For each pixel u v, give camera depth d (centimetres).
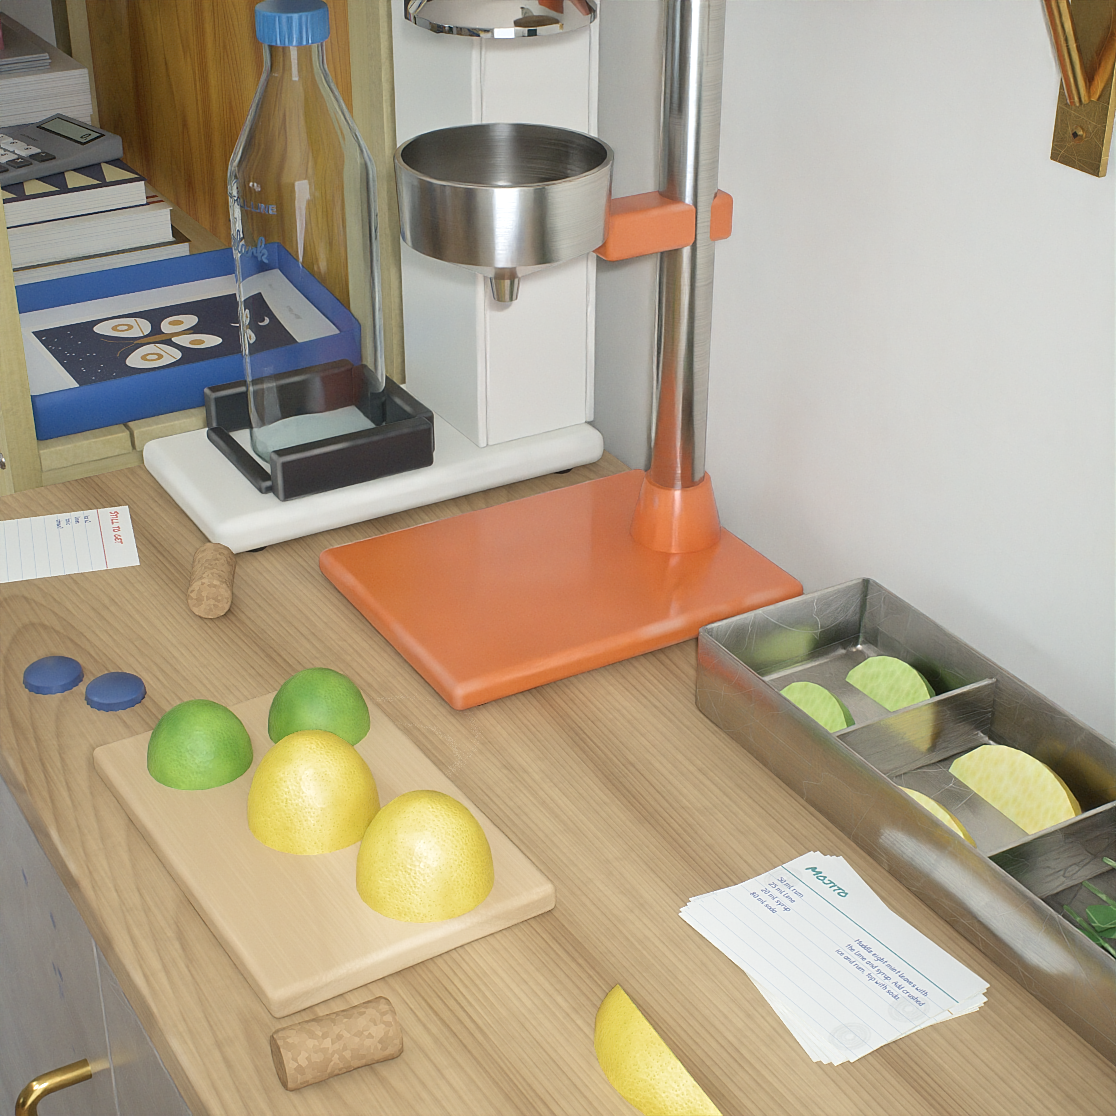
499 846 81.5
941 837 78.0
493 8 82.7
